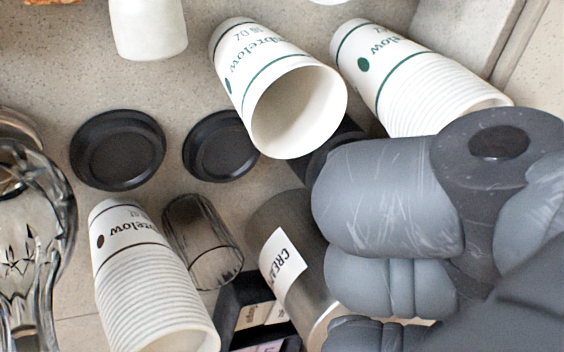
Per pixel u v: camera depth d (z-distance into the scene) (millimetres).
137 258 526
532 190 67
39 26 470
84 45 497
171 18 459
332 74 479
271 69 453
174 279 515
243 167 647
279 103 547
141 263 519
